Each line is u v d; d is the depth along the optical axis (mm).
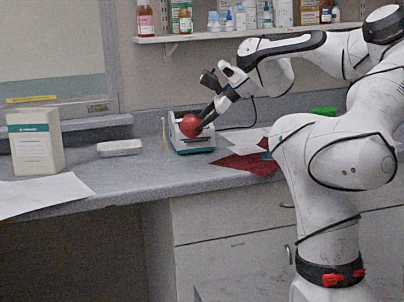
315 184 937
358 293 911
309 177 926
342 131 846
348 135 834
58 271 2053
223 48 2047
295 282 970
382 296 1074
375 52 1078
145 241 2064
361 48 1184
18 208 1320
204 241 1530
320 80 2198
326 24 1939
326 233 906
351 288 914
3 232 1959
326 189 947
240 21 1852
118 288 2142
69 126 1830
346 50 1209
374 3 2192
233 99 1507
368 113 873
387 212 1691
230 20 1843
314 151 875
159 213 1658
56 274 2053
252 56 1333
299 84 2175
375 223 1687
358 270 915
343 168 830
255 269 1596
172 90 2026
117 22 1911
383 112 891
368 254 1706
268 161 1577
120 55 1940
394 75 937
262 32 1868
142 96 1997
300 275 958
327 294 911
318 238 914
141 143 1785
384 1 2204
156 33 1960
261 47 1328
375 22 1050
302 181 930
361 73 1223
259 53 1324
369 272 1172
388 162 817
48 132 1543
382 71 946
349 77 1251
